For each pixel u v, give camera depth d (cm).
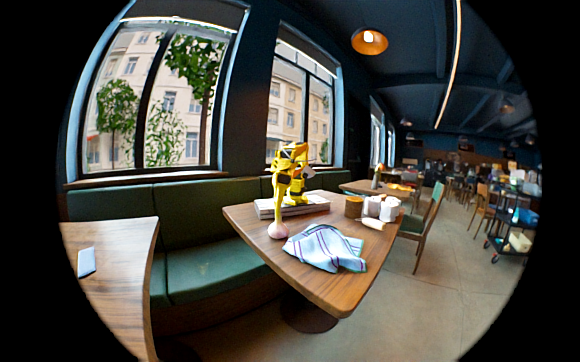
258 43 83.5
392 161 526.7
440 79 151.0
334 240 34.8
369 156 271.7
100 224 15.3
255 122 98.3
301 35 114.6
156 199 50.4
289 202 55.0
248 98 90.7
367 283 20.5
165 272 38.2
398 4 55.4
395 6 60.8
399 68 194.6
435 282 64.1
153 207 48.9
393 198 56.4
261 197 98.5
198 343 27.5
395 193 96.5
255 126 98.9
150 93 50.5
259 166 106.1
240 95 86.0
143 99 47.9
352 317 58.4
